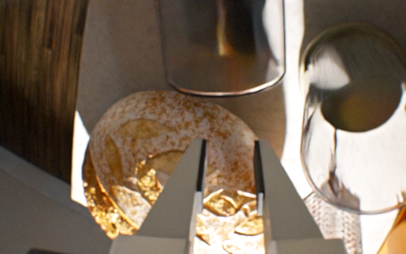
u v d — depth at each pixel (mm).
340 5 276
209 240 322
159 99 318
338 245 87
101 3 337
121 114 323
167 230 98
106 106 398
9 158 1903
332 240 89
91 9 344
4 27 1508
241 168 306
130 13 335
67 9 1370
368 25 270
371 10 270
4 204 1650
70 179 1877
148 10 328
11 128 1837
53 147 1794
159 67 356
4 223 1557
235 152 304
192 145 139
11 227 1556
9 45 1552
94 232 1719
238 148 306
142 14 332
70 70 1517
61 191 1846
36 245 1531
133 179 312
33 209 1698
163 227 99
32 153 1878
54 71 1547
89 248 1629
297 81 322
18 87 1666
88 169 355
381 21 271
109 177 324
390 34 274
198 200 119
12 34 1514
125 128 317
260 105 345
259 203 118
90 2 340
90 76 385
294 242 89
